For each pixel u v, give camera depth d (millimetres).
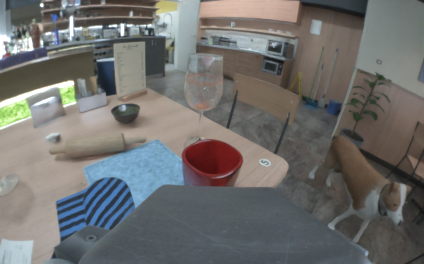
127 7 2948
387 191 538
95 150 315
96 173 282
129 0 2964
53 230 167
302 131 2229
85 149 304
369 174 726
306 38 3204
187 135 445
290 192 1262
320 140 2060
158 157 351
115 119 437
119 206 231
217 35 4796
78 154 301
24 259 108
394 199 494
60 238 160
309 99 3518
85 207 214
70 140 297
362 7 1948
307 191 1275
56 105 432
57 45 959
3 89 764
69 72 1232
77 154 300
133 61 595
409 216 907
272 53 3413
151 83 3501
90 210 212
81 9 2346
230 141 441
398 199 478
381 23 1181
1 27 1150
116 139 332
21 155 271
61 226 176
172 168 328
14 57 700
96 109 529
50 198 210
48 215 183
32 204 186
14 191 188
